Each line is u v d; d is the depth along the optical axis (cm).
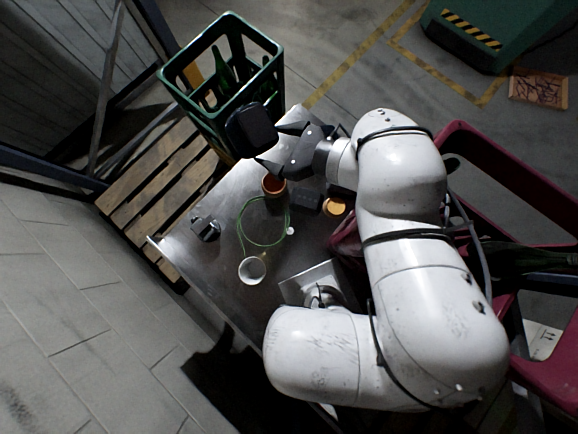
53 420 50.8
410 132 21.2
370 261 19.4
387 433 113.5
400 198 18.4
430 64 175.9
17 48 105.3
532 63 176.2
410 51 178.4
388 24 183.9
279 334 19.8
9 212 90.9
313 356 18.1
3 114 116.8
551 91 169.1
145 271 130.8
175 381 84.1
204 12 186.6
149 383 75.8
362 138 22.7
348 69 174.9
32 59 111.6
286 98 169.6
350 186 31.7
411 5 188.0
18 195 103.0
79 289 86.2
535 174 35.2
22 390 51.0
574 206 34.7
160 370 83.3
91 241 116.0
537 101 168.8
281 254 67.7
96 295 89.8
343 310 41.2
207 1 189.1
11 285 68.2
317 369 17.7
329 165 31.7
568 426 98.0
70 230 110.6
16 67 109.2
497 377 12.1
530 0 127.2
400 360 14.2
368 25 183.7
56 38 112.8
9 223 86.5
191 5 188.2
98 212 146.4
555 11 125.5
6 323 59.3
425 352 12.8
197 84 145.1
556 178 156.5
